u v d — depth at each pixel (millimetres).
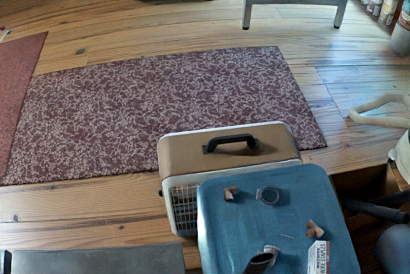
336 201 968
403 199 844
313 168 1253
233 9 2009
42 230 1089
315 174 1235
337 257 1019
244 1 1706
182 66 1628
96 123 1401
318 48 1753
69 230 1095
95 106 1466
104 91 1527
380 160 1267
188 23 1897
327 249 568
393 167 1242
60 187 1207
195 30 1846
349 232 1044
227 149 836
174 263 800
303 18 1964
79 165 1265
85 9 2082
